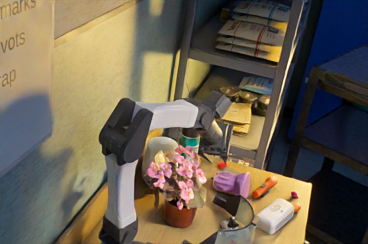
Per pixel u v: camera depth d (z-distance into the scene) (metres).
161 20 1.615
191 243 1.346
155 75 1.711
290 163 2.711
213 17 2.285
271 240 1.491
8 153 0.908
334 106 3.689
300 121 2.595
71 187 1.253
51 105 1.022
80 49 1.100
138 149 1.122
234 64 1.832
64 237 1.239
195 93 2.459
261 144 1.930
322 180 3.181
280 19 2.002
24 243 1.081
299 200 1.697
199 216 1.547
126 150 1.093
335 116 2.918
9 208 0.979
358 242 2.671
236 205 1.536
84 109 1.205
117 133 1.116
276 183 1.733
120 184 1.164
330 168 3.311
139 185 1.649
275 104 1.845
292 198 1.702
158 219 1.507
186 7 1.794
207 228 1.501
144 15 1.445
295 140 2.647
